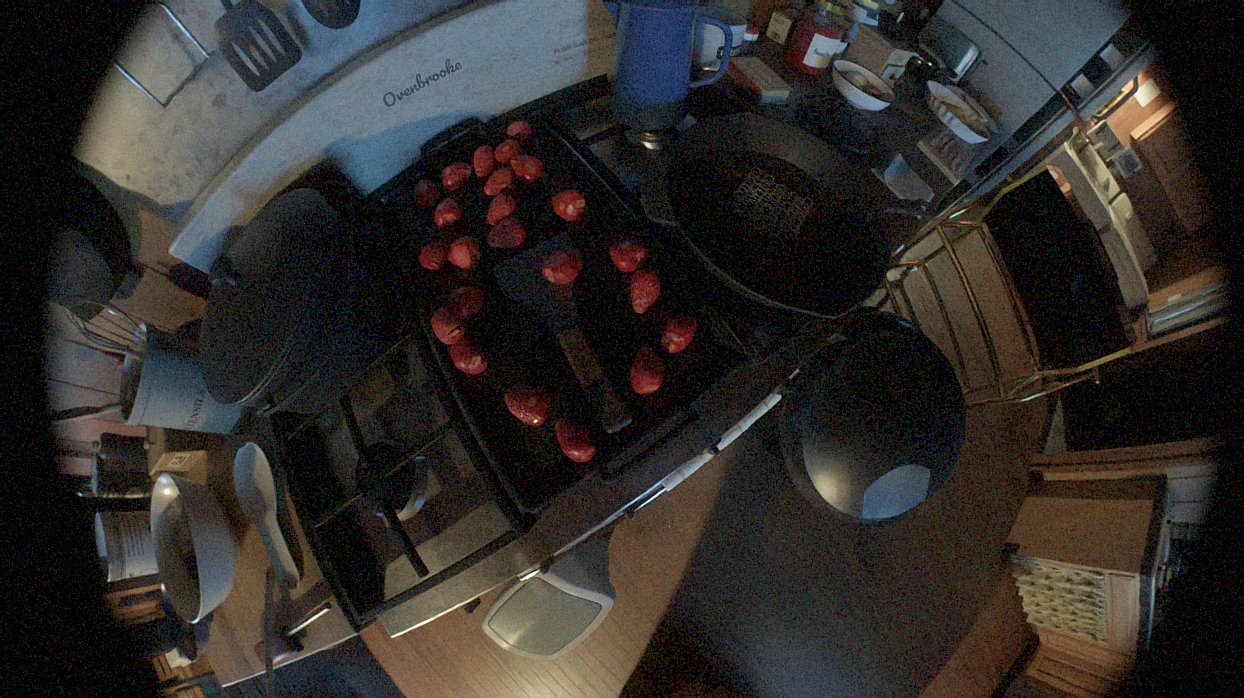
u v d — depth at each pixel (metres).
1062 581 0.555
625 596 0.996
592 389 0.298
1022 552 0.849
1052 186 0.462
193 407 0.180
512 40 0.319
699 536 1.075
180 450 0.194
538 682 0.852
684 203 0.378
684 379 0.325
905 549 1.042
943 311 1.270
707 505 1.111
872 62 0.502
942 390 0.521
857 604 0.973
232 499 0.231
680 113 0.410
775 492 1.129
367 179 0.351
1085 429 1.212
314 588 0.219
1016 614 0.834
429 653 0.844
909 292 1.427
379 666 0.777
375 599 0.259
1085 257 0.406
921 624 0.910
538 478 0.291
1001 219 0.676
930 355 0.547
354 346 0.279
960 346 1.353
